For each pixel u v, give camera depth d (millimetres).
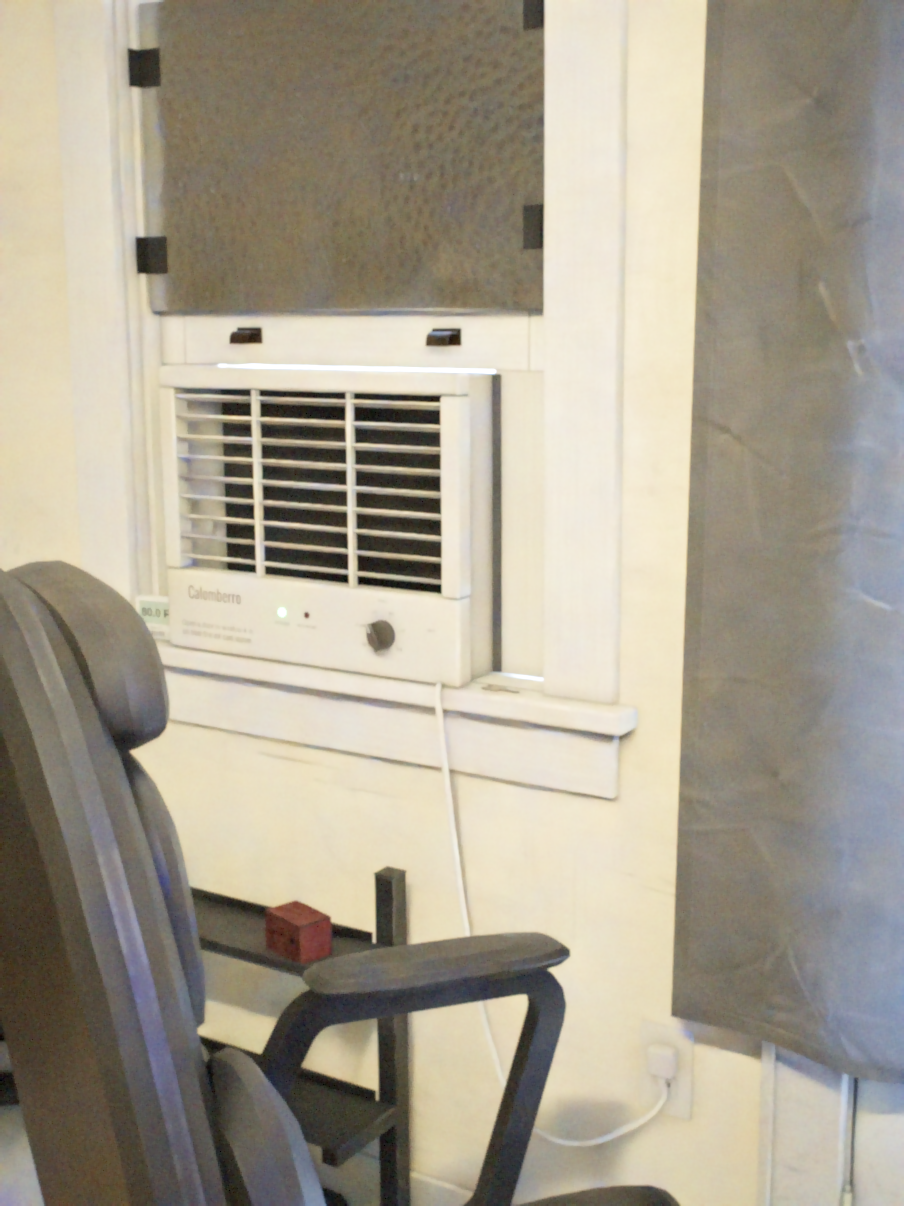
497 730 1941
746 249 1623
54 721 743
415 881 2072
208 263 2123
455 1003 1375
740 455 1661
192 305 2150
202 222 2117
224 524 2223
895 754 1581
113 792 743
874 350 1530
